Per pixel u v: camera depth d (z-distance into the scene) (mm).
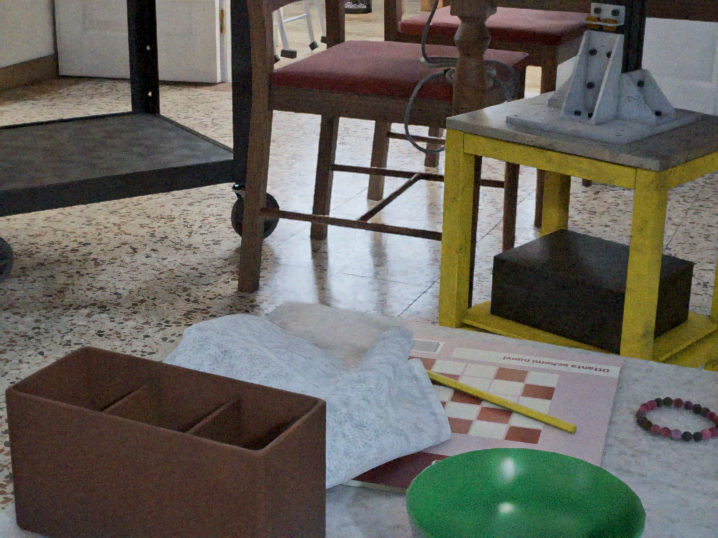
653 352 1876
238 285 2512
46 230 2872
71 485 784
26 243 2782
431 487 768
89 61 4556
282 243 2809
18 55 4397
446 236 1954
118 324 2341
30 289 2509
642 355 1770
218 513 737
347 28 5806
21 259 2680
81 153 2768
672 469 909
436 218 3007
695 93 3786
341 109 2315
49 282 2549
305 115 4051
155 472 749
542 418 964
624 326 1773
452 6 2087
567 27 2900
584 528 776
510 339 1136
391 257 2730
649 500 867
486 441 936
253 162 2413
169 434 736
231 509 732
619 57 1827
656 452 934
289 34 5614
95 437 762
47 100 4210
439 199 3161
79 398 855
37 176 2586
